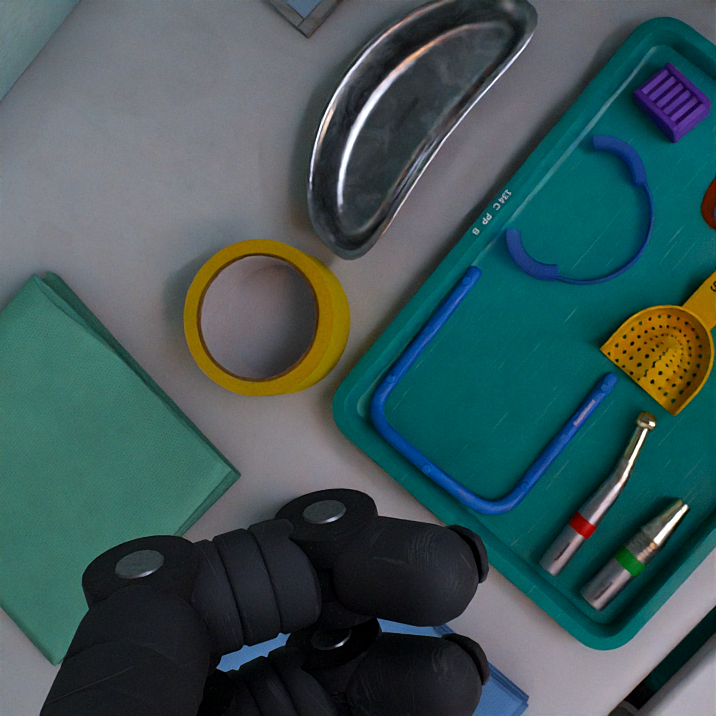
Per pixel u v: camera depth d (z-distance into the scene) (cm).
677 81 61.7
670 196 63.2
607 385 62.7
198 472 67.6
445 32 66.4
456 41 66.5
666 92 61.7
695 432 62.7
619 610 63.5
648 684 120.9
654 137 63.5
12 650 72.8
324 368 65.6
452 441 65.9
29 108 73.2
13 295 73.2
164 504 68.6
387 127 67.4
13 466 70.8
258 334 69.2
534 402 64.8
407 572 17.7
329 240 64.6
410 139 67.1
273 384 63.9
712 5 63.2
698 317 61.1
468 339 65.8
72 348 69.0
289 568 18.3
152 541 19.1
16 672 72.8
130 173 71.4
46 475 70.5
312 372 63.5
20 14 68.2
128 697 14.7
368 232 67.4
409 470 65.0
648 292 63.4
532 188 64.7
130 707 14.6
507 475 65.1
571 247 64.5
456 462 65.8
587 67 64.8
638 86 63.7
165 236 70.7
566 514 64.3
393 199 67.0
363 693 18.7
